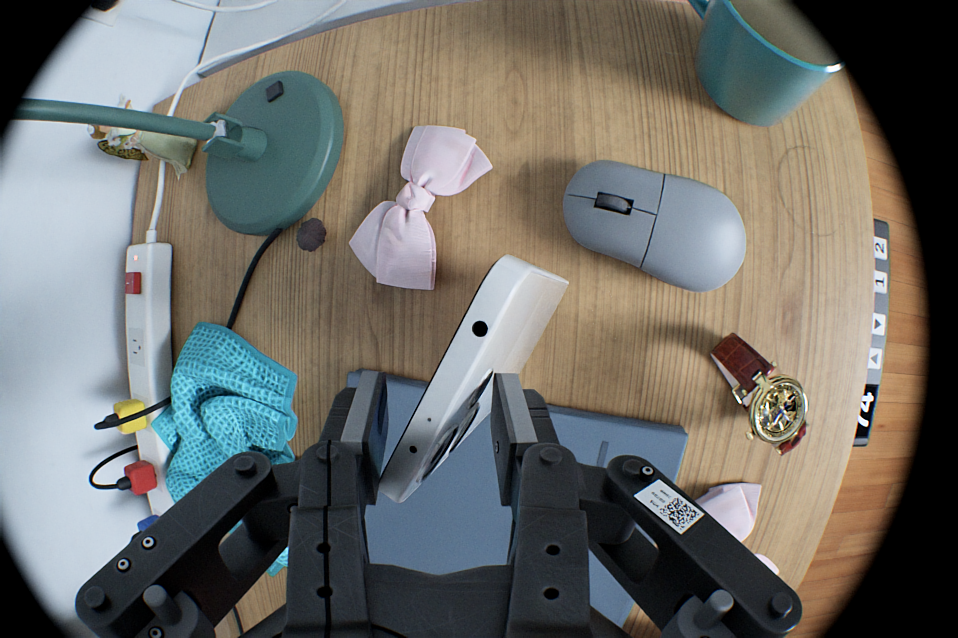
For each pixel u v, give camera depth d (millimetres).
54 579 294
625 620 238
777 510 215
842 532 724
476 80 258
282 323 329
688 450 238
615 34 222
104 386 417
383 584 63
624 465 86
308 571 58
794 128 187
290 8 394
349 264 303
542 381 266
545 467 89
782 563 213
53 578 293
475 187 268
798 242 199
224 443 304
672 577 67
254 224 306
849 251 183
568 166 246
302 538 64
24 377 300
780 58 117
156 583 54
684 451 220
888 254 186
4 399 271
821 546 752
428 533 280
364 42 282
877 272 190
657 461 225
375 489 108
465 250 274
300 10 390
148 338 352
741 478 225
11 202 258
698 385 233
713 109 208
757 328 216
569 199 232
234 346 340
